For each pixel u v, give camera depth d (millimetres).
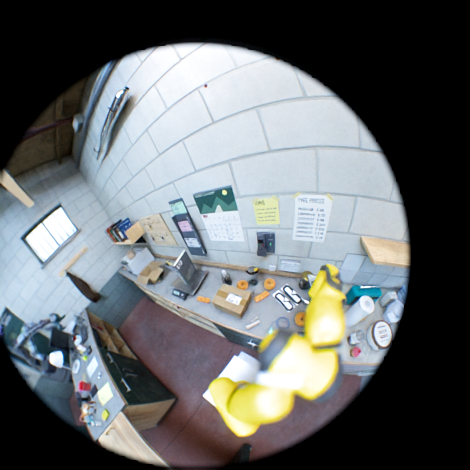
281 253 781
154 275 1401
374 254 245
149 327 2016
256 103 266
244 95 255
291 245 693
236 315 790
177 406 890
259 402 123
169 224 1218
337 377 78
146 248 1791
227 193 693
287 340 180
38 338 878
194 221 1018
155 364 1438
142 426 516
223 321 837
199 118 422
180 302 1120
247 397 154
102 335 1469
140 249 1823
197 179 725
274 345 186
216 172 632
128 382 768
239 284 981
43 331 956
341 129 145
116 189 1235
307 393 97
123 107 443
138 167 853
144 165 814
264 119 310
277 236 715
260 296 848
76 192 1402
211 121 416
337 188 322
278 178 482
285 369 146
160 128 533
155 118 484
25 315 740
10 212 527
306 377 113
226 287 929
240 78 192
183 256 1136
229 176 614
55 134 526
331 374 90
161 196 989
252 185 586
